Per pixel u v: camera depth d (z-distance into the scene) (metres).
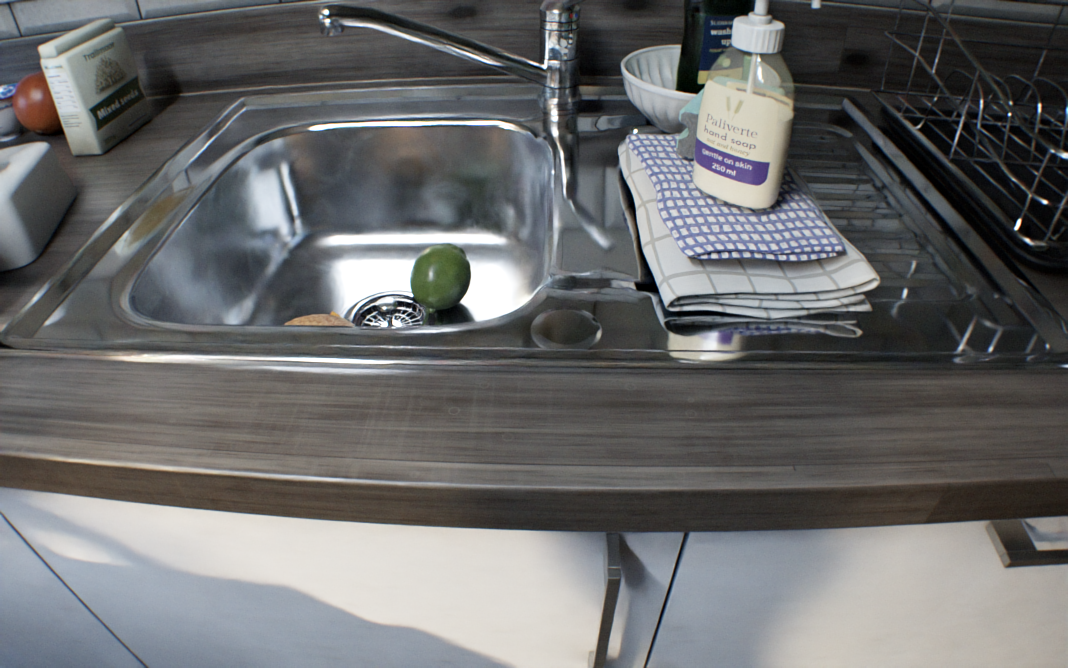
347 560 0.414
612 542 0.370
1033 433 0.323
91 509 0.405
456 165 0.727
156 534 0.416
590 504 0.320
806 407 0.349
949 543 0.376
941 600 0.424
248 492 0.333
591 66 0.772
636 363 0.375
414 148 0.718
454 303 0.671
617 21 0.735
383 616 0.463
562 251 0.497
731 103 0.408
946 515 0.319
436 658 0.506
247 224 0.682
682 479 0.316
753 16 0.381
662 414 0.350
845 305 0.420
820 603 0.426
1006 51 0.705
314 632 0.492
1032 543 0.344
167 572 0.451
